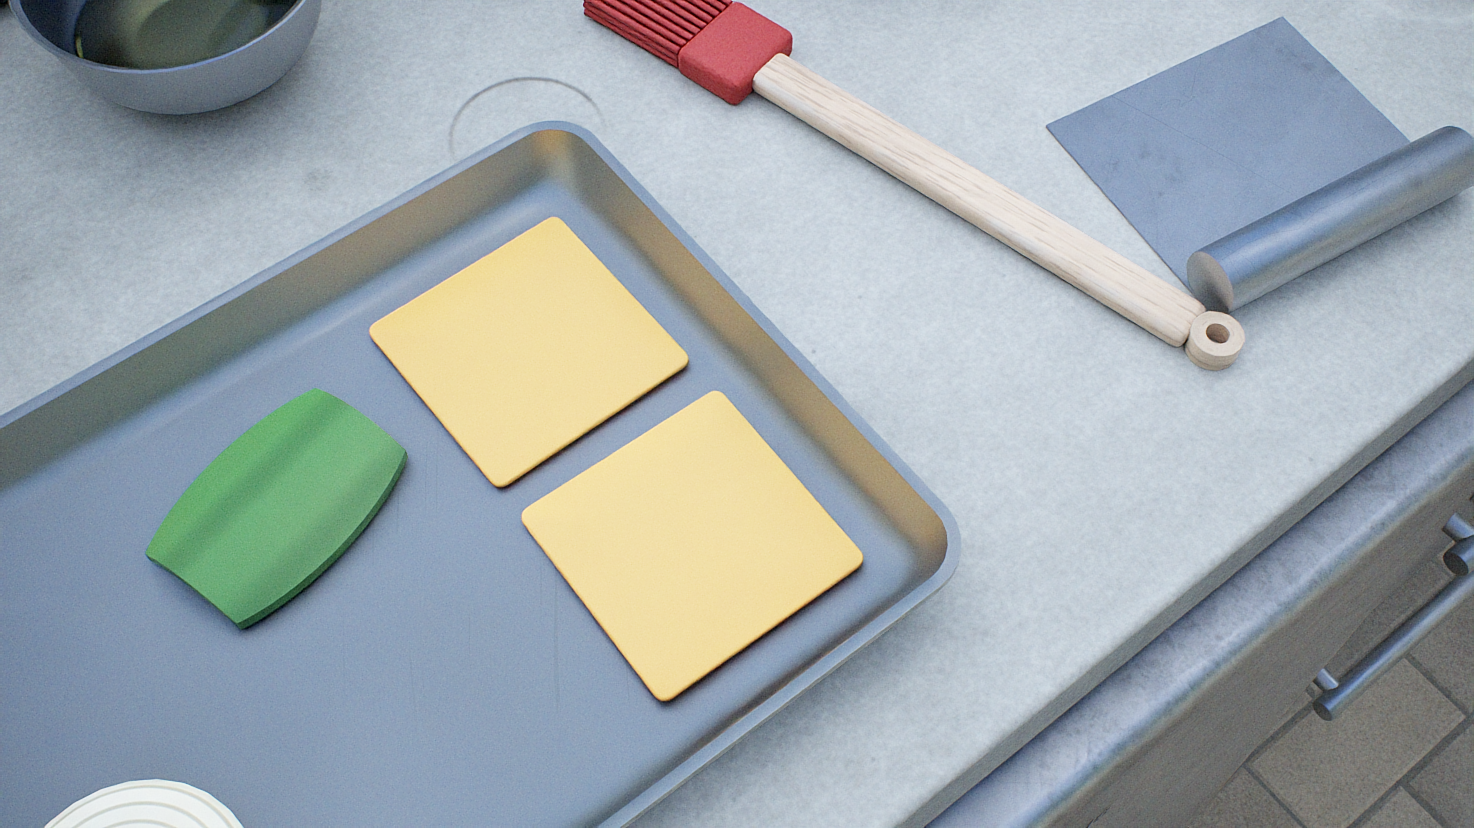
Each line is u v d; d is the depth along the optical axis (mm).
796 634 520
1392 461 623
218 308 553
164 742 496
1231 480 555
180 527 523
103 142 624
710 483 542
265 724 500
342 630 517
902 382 573
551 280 585
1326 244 585
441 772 493
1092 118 639
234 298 555
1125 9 673
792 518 536
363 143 626
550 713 504
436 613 521
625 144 629
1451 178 602
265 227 604
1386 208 592
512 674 510
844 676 514
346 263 576
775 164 625
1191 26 669
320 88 641
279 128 629
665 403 565
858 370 575
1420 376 579
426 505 542
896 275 598
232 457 539
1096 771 557
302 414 546
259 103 636
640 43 651
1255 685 663
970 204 603
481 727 501
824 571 526
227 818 473
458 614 521
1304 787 1424
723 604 519
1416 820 1411
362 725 500
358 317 581
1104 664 530
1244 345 585
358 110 635
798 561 528
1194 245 606
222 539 518
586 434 557
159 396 556
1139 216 613
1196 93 647
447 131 630
